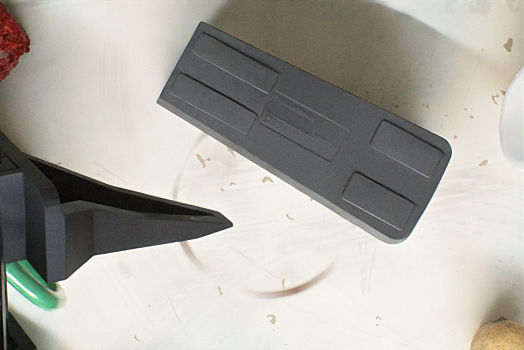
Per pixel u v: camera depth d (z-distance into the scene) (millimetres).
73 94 752
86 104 752
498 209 748
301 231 748
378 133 685
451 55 752
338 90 687
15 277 665
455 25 753
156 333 746
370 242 748
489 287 746
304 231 748
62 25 754
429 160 684
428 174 684
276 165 685
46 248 385
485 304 746
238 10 754
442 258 747
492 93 751
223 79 687
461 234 748
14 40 734
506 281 747
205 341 746
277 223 749
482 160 750
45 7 755
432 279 747
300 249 748
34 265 397
